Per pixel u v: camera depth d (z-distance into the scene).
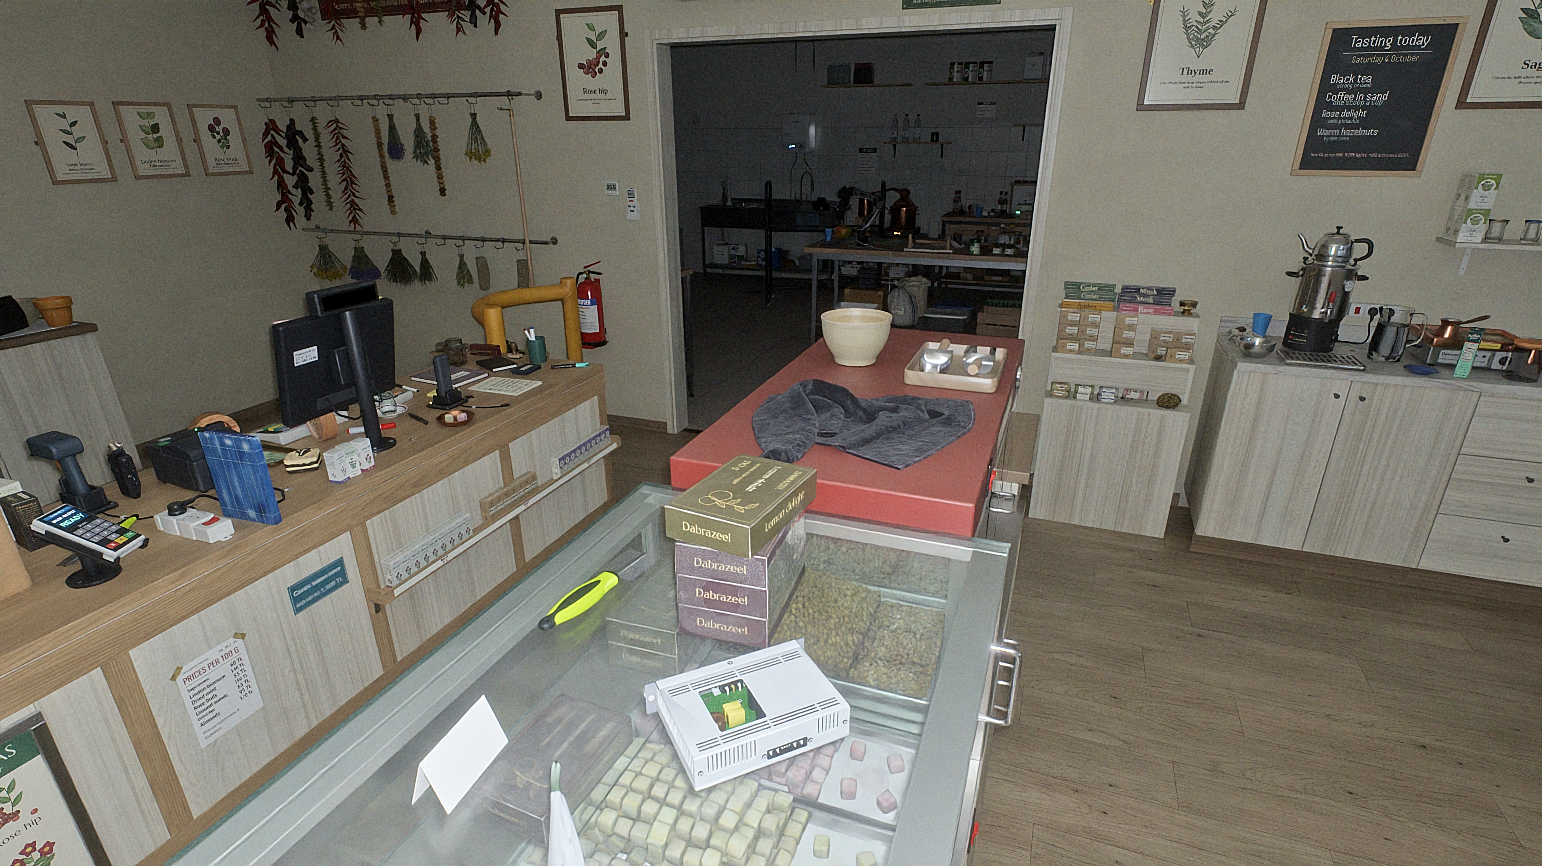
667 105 4.179
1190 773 2.271
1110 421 3.463
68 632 1.437
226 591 1.710
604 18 4.035
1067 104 3.424
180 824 1.684
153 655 1.588
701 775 0.684
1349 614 3.005
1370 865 1.986
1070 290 3.642
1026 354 3.865
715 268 9.502
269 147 4.831
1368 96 3.036
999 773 2.275
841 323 1.675
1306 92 3.108
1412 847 2.035
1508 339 2.956
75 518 1.543
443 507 2.309
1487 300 3.137
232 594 1.729
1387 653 2.782
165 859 1.663
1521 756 2.326
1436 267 3.158
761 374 5.977
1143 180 3.423
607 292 4.637
